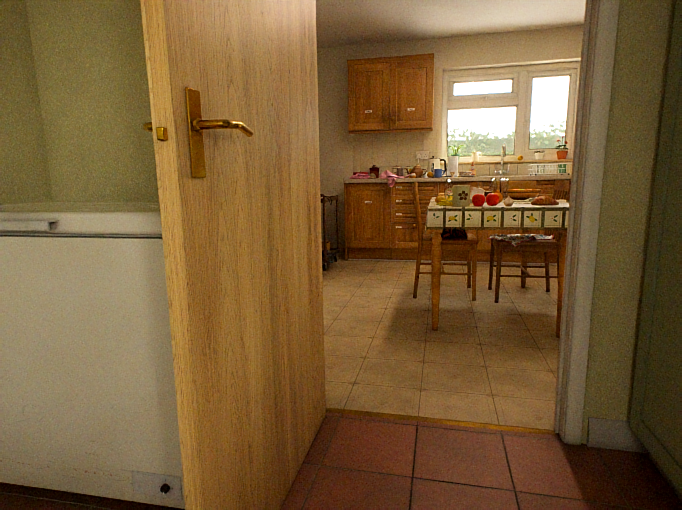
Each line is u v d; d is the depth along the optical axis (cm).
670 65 127.0
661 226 130.5
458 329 273.4
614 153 138.8
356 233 498.6
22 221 112.8
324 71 533.5
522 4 408.6
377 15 427.9
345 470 143.8
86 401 123.3
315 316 157.8
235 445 97.2
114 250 112.9
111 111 173.3
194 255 79.1
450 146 521.7
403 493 133.1
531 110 508.6
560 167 457.3
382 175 482.0
